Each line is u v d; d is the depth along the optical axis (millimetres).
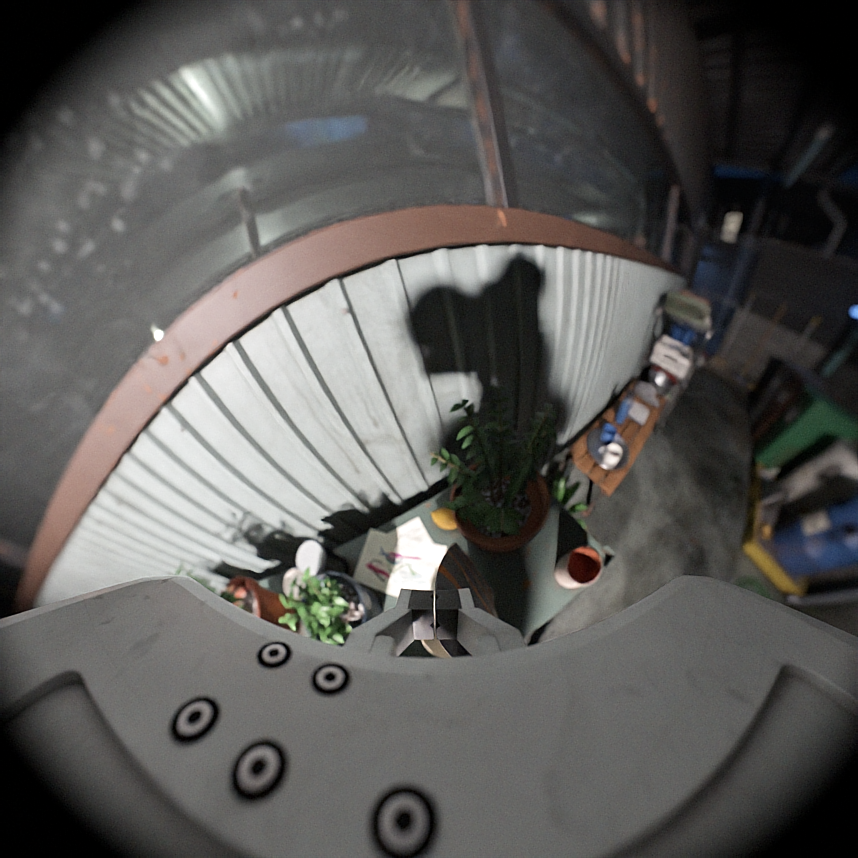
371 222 172
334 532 550
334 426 365
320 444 371
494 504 378
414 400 425
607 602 682
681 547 655
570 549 364
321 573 318
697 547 588
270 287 163
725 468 755
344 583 334
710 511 663
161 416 148
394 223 184
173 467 191
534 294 395
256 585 275
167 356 114
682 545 658
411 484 586
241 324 166
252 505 347
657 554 718
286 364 257
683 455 1038
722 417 1038
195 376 164
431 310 325
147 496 157
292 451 344
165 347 107
